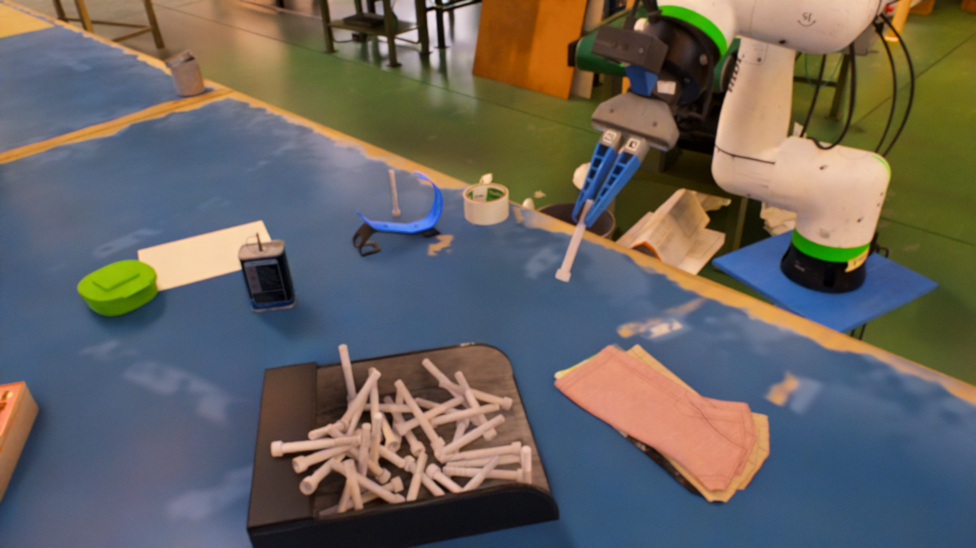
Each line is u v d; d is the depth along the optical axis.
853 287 1.331
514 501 0.790
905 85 4.148
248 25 6.035
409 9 6.269
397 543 0.792
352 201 1.523
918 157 3.329
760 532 0.797
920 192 3.040
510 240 1.358
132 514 0.855
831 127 3.669
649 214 2.971
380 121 4.014
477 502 0.779
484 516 0.794
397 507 0.761
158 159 1.761
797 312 1.291
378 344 1.109
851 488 0.841
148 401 1.022
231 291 1.252
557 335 1.109
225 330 1.156
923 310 2.355
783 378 1.005
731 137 1.326
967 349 2.182
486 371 1.015
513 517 0.805
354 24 5.044
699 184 2.482
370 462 0.855
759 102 1.273
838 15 0.760
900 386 0.981
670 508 0.829
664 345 1.077
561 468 0.886
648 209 3.017
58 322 1.195
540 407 0.978
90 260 1.363
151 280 1.224
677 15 0.818
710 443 0.893
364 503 0.844
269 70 4.924
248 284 1.167
